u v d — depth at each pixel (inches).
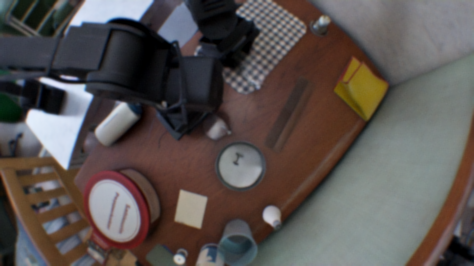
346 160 15.83
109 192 12.97
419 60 11.24
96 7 19.49
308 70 16.11
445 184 5.03
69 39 4.61
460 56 6.66
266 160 15.88
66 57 4.67
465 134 4.90
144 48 6.63
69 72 5.37
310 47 16.18
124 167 15.85
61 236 21.95
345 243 8.66
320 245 10.27
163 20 50.84
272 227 15.72
